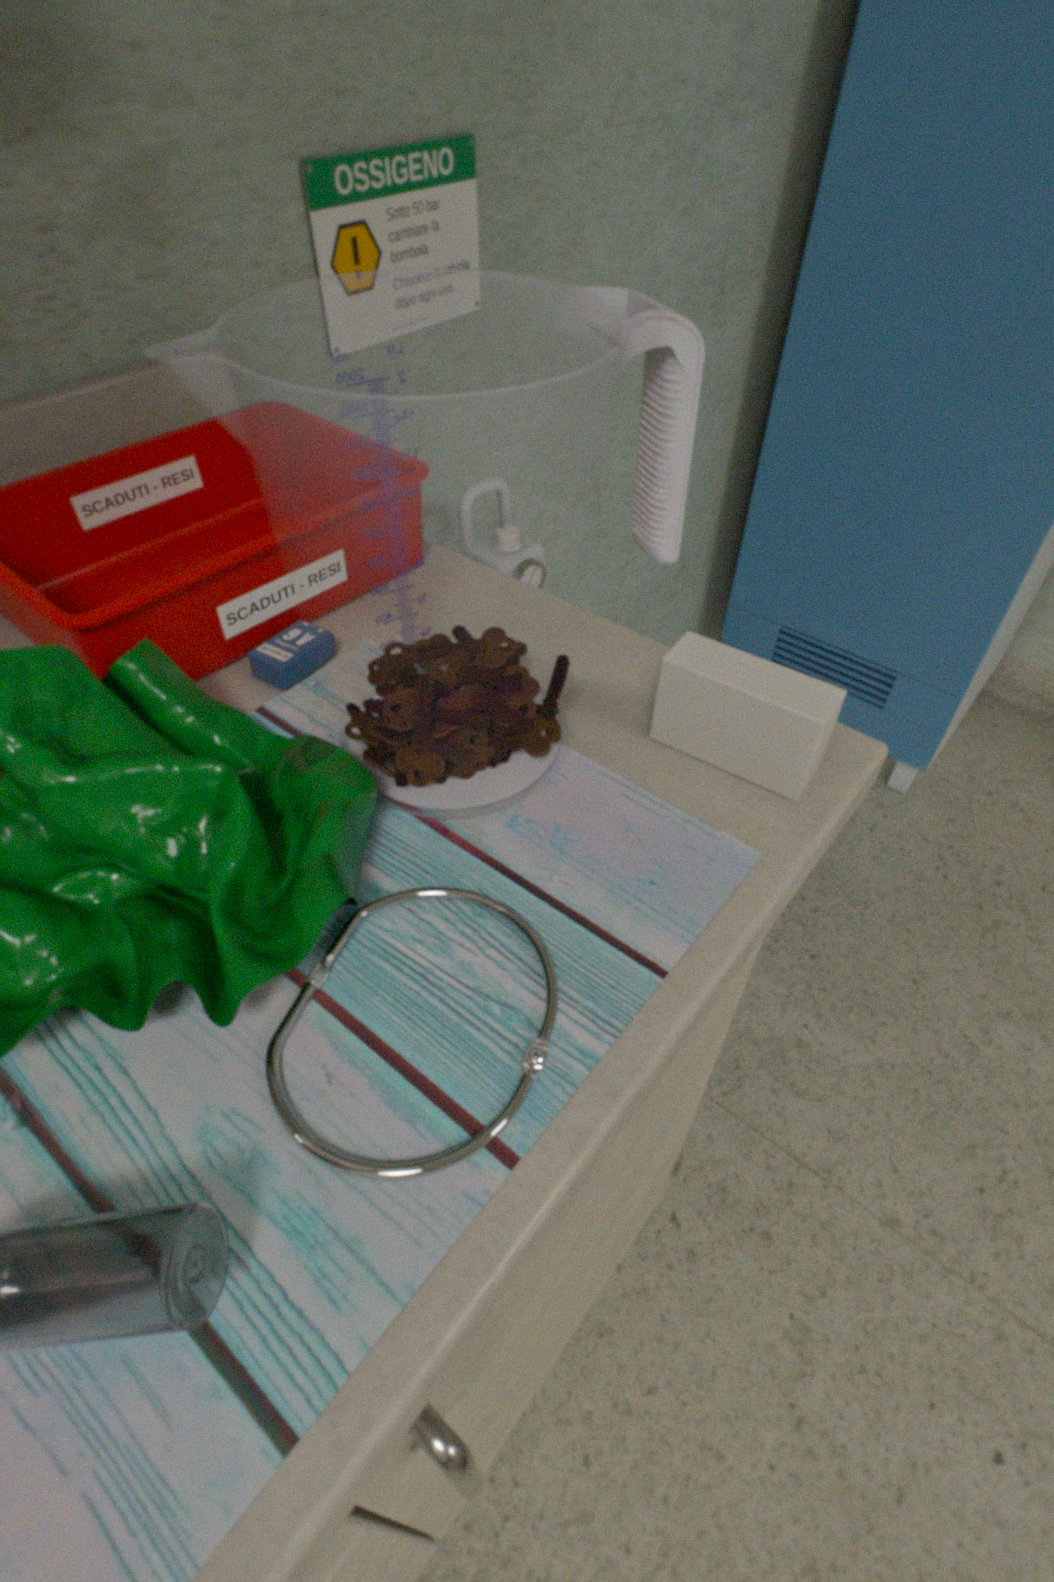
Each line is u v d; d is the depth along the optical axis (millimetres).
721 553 1647
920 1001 1333
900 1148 1167
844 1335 1008
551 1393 965
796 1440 937
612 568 1315
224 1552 216
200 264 598
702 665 398
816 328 1243
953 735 1798
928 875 1519
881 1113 1202
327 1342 246
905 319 1162
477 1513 892
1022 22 933
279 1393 238
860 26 1021
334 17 594
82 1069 306
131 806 338
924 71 1006
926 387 1193
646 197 955
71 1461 227
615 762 428
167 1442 230
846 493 1357
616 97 845
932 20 978
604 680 476
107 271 554
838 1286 1045
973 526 1259
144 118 531
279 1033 311
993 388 1141
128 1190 276
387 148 667
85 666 363
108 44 500
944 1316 1024
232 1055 310
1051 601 1723
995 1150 1167
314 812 353
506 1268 264
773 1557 871
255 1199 274
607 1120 296
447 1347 248
